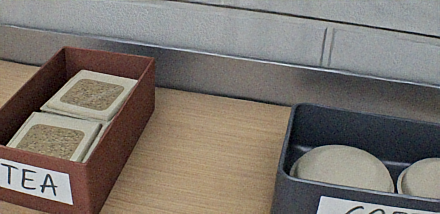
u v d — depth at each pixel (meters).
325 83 0.441
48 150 0.327
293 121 0.374
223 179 0.361
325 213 0.299
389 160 0.374
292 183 0.296
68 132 0.347
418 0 0.395
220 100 0.462
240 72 0.456
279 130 0.421
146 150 0.389
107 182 0.333
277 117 0.439
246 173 0.368
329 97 0.446
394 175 0.363
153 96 0.432
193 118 0.433
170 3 0.451
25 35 0.495
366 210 0.290
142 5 0.458
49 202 0.312
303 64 0.446
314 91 0.447
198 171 0.369
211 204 0.337
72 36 0.482
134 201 0.336
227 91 0.468
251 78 0.456
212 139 0.406
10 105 0.351
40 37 0.492
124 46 0.473
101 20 0.475
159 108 0.445
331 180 0.321
